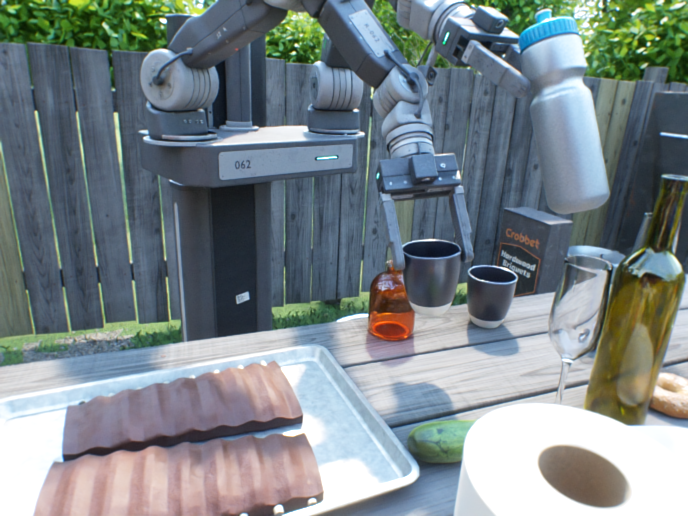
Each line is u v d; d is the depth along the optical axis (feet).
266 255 4.524
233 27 2.704
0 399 1.980
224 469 1.616
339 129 3.940
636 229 9.474
